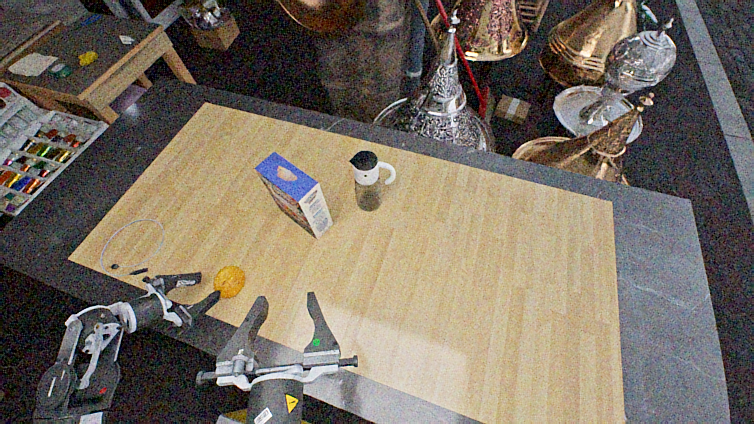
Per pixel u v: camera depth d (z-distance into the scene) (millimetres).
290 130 981
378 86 1636
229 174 898
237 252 773
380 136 962
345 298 709
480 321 676
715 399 593
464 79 2311
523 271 731
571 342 650
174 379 1341
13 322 1478
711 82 2240
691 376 615
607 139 1153
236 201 850
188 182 886
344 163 908
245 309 701
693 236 769
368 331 671
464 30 1779
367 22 1340
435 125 1210
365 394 613
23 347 1419
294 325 681
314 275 738
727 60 2376
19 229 822
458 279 725
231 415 911
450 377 623
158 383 1335
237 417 919
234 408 1282
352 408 601
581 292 703
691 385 607
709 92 2187
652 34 1278
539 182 862
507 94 2220
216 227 810
